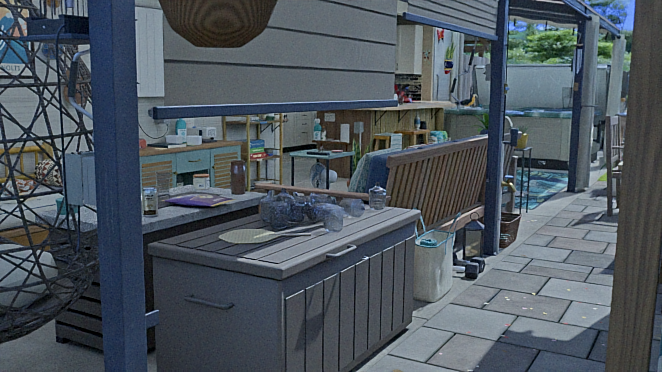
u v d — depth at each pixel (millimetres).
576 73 7051
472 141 4393
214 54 1865
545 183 7989
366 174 3561
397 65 11087
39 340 2940
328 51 2416
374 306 2735
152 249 2358
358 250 2572
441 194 4193
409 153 3470
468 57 12721
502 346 2945
